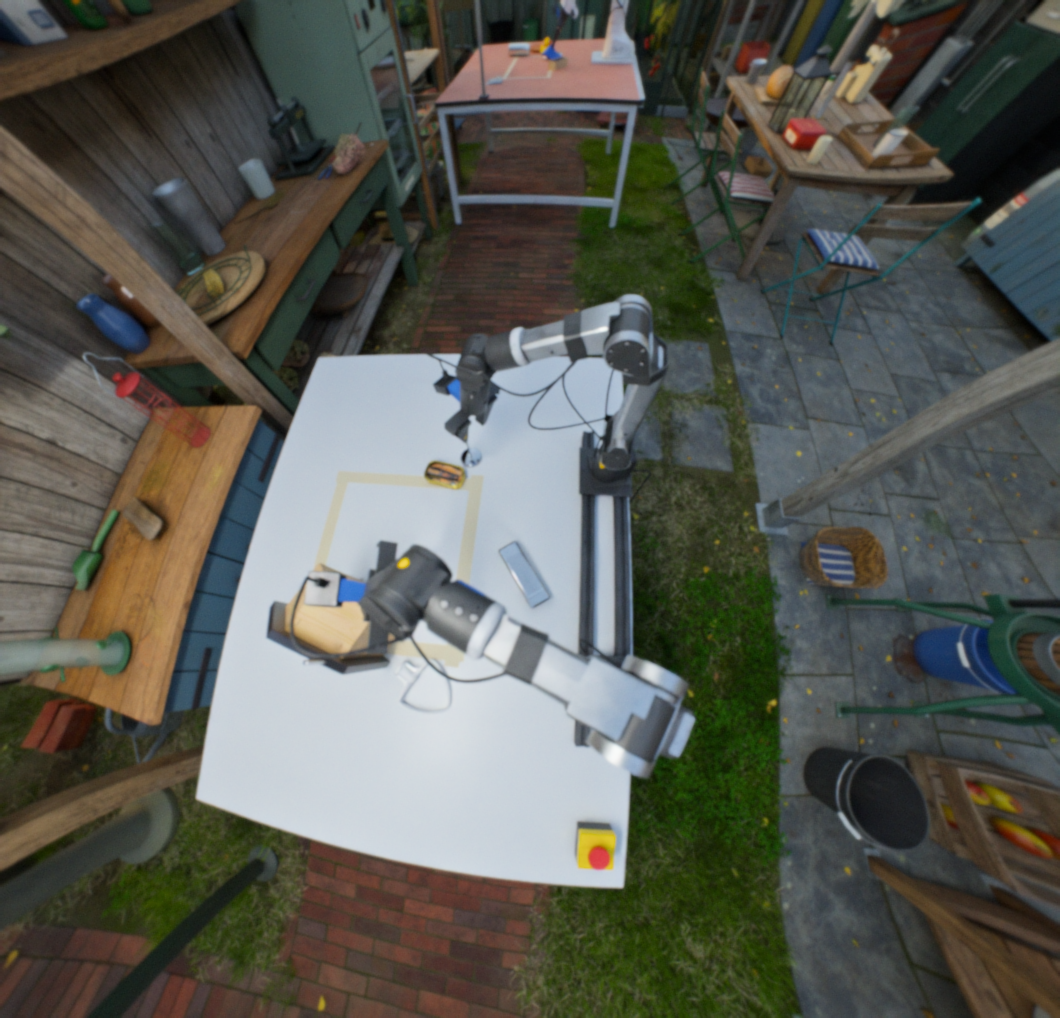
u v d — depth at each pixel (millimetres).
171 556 777
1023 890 860
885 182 1401
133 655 688
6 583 638
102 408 805
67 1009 1013
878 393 1762
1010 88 1983
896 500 1515
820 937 947
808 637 1330
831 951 935
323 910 1058
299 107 1271
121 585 756
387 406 982
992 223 2111
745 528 1516
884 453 897
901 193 1463
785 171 1467
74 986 1028
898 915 958
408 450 924
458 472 870
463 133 3349
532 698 694
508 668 290
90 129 817
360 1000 956
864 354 1871
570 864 573
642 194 2569
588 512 805
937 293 2071
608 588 765
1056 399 1676
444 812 621
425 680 718
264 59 1208
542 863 577
